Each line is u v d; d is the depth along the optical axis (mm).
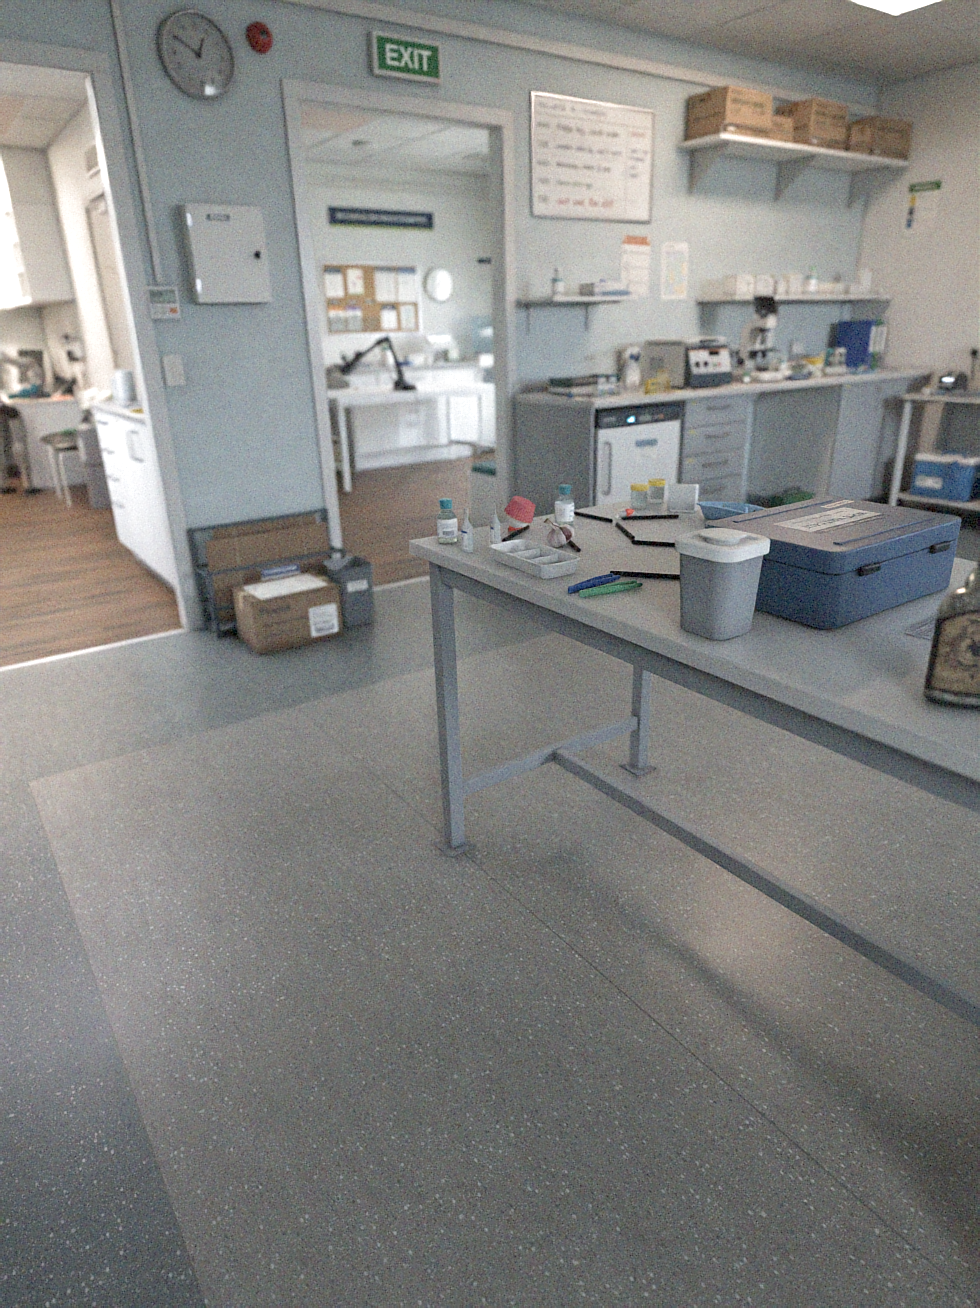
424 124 5941
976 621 930
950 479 4978
